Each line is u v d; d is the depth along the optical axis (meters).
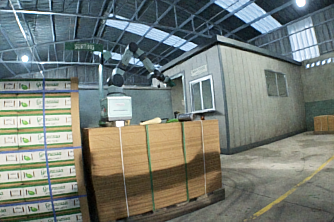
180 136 1.564
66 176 1.130
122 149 1.322
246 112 4.189
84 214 1.147
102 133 1.270
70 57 11.333
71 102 1.194
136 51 1.695
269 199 1.527
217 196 1.657
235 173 2.489
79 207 1.142
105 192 1.228
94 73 13.489
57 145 1.132
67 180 1.129
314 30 5.540
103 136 1.270
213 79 4.162
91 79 13.344
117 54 11.662
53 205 1.059
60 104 1.162
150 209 1.367
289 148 3.578
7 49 7.085
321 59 5.349
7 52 7.598
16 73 10.579
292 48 6.383
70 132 1.177
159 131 1.476
